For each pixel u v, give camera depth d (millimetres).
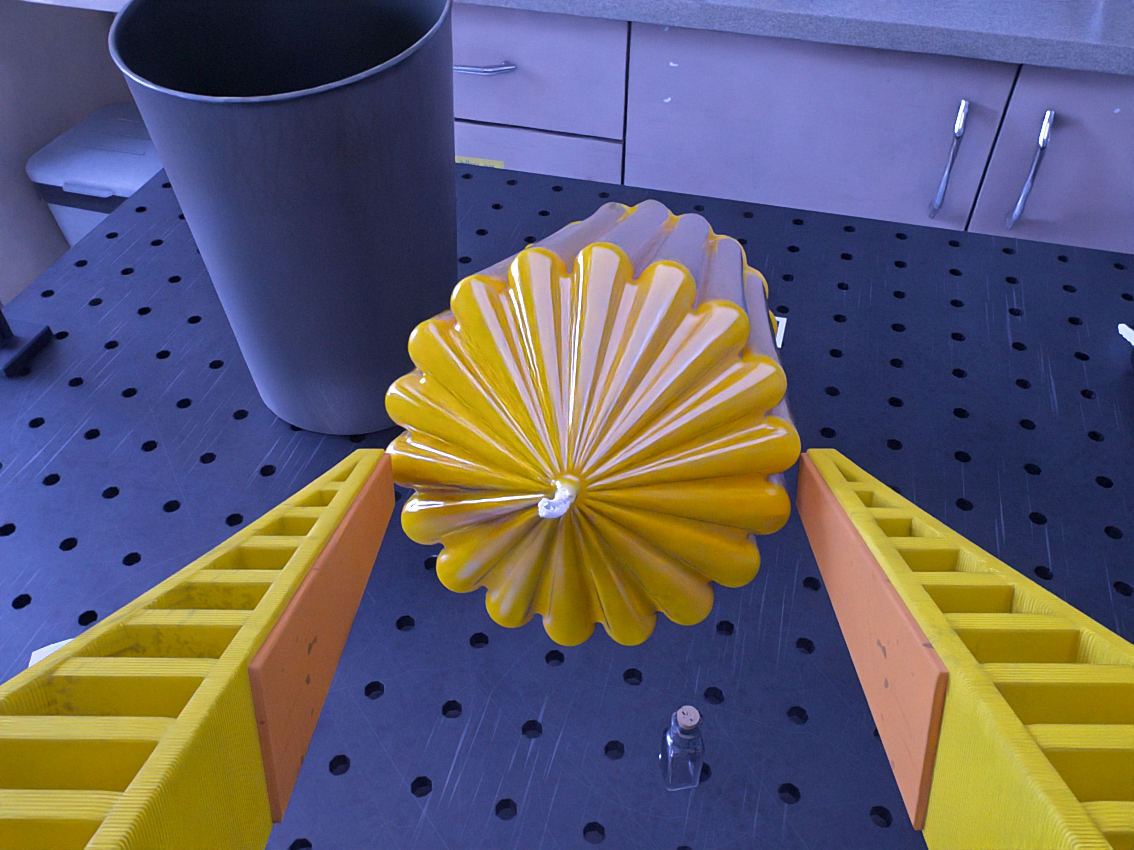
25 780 76
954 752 83
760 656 605
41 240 1980
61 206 1829
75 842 67
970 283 891
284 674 93
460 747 561
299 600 98
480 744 562
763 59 1156
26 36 1846
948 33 1051
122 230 959
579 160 1316
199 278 900
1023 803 69
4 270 1902
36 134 1915
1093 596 637
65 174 1764
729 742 563
